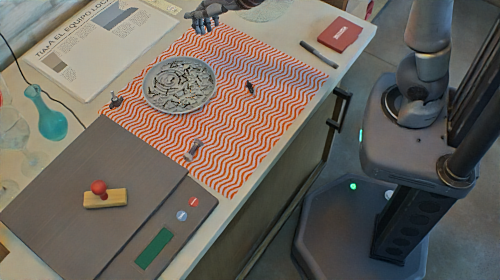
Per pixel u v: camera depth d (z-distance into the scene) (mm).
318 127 1595
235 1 960
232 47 1253
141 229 901
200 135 1089
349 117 2270
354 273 1573
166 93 1141
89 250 860
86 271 836
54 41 1259
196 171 1034
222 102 1145
